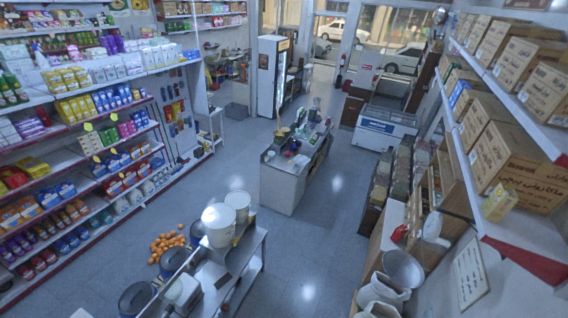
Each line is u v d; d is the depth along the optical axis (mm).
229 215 1983
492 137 1184
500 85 1284
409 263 1806
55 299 2513
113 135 2833
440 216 1374
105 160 2873
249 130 5759
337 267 3048
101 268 2812
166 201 3731
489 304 1316
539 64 1013
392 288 2376
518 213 1051
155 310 1811
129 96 2865
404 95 7897
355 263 3113
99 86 2507
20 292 2438
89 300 2529
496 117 1299
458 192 1699
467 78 2108
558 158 712
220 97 7282
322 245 3297
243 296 2475
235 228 2239
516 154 981
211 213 1985
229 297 2451
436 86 4757
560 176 947
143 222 3381
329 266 3051
